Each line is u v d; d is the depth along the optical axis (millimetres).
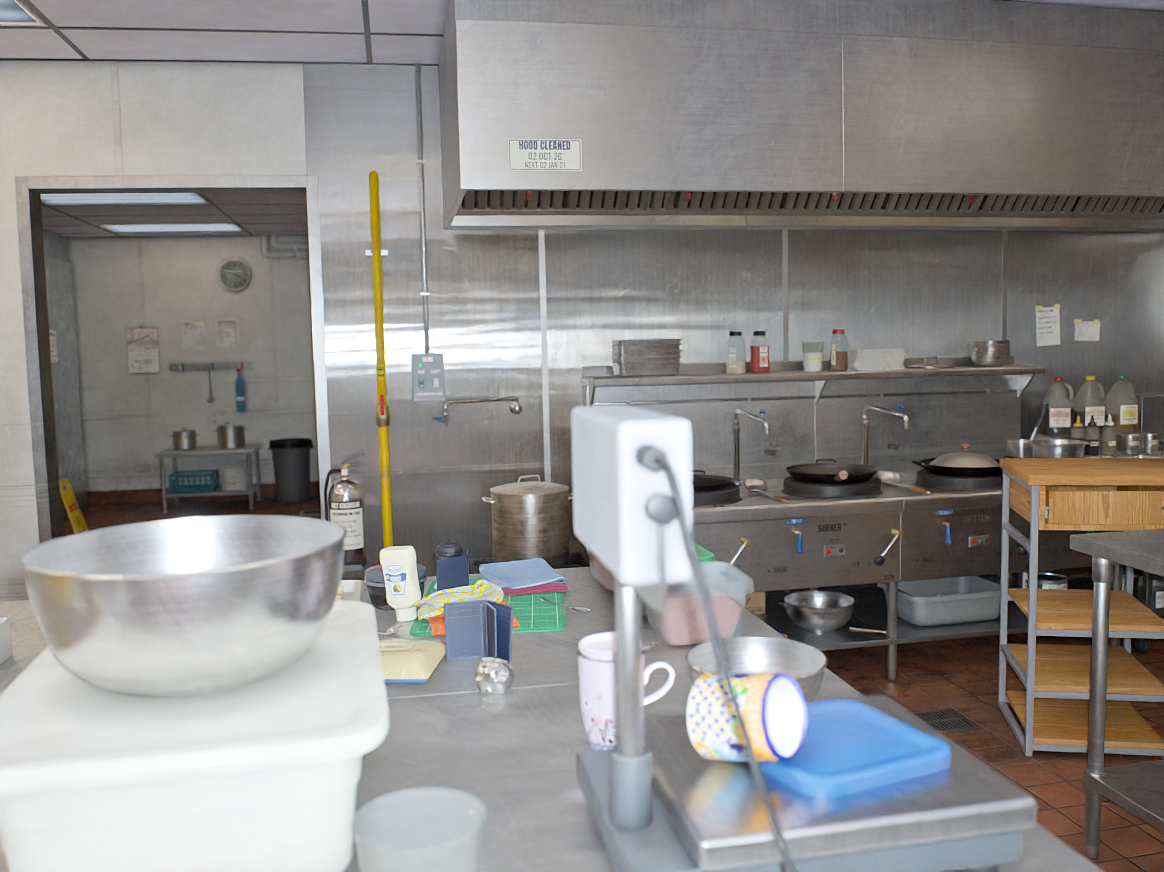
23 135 4302
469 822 1143
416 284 4663
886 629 4370
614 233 4811
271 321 9868
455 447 4761
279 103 4485
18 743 935
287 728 966
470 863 1051
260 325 9852
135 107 4376
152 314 9659
